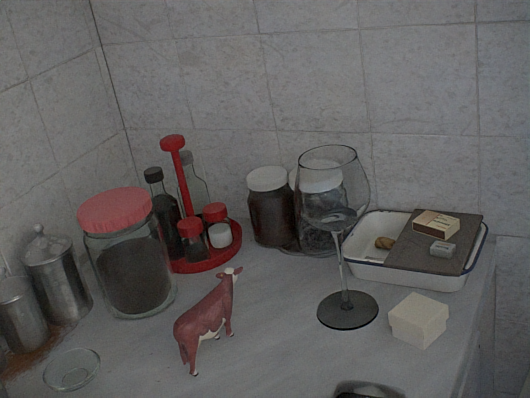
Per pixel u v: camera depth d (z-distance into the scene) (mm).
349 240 892
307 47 881
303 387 710
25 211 933
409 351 731
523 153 813
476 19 760
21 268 934
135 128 1107
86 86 1025
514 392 1007
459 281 798
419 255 816
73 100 1002
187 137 1061
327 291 863
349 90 884
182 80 1008
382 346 747
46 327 871
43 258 849
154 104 1059
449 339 736
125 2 984
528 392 851
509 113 796
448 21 775
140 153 1129
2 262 902
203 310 757
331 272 902
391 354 732
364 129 903
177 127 1060
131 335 851
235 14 906
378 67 848
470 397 931
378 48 834
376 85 862
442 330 746
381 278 850
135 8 981
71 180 1012
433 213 872
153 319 875
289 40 888
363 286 859
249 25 905
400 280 836
